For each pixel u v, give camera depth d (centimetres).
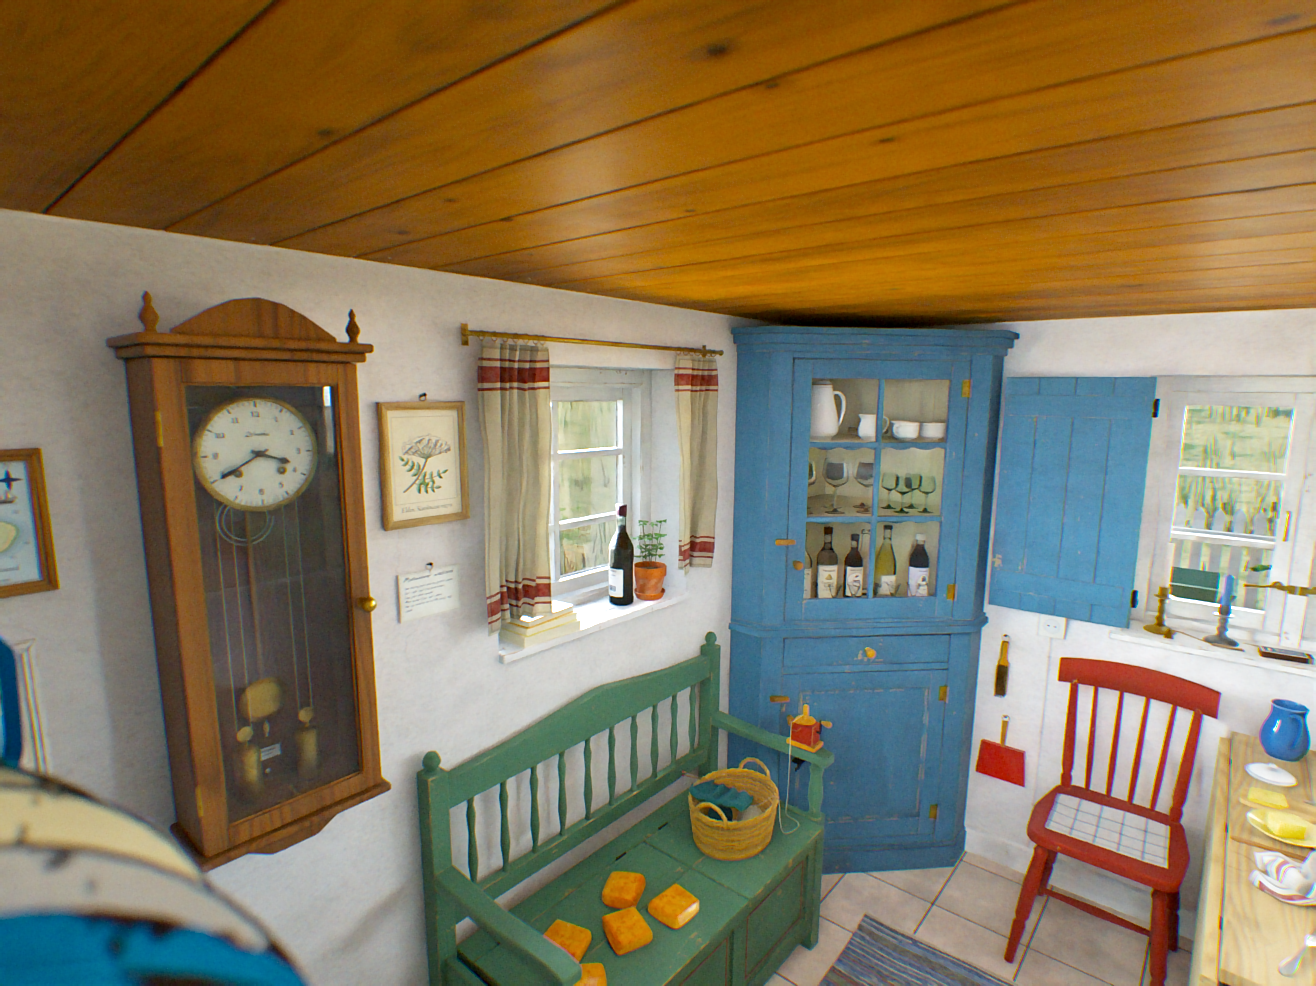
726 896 179.1
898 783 250.4
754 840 193.7
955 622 241.2
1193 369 205.2
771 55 51.0
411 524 144.6
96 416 104.3
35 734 101.0
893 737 247.4
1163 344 209.2
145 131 65.9
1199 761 214.9
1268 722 190.8
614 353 187.8
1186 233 104.3
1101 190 83.5
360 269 132.8
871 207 93.0
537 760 175.4
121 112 61.3
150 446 101.4
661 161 75.3
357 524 121.9
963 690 246.6
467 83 56.0
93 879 20.7
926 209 93.8
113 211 95.5
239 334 104.9
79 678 105.9
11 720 42.8
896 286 161.5
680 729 229.7
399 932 154.8
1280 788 175.1
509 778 175.1
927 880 249.0
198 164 75.8
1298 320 188.7
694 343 213.9
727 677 248.4
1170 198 86.2
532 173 79.7
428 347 145.6
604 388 213.8
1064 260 127.4
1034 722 245.5
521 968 155.7
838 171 78.1
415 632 150.3
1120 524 216.7
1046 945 218.6
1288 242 108.7
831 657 240.4
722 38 48.6
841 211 95.3
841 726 245.0
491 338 152.9
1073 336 224.6
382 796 148.1
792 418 226.4
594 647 194.1
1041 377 225.9
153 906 21.3
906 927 226.7
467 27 47.3
